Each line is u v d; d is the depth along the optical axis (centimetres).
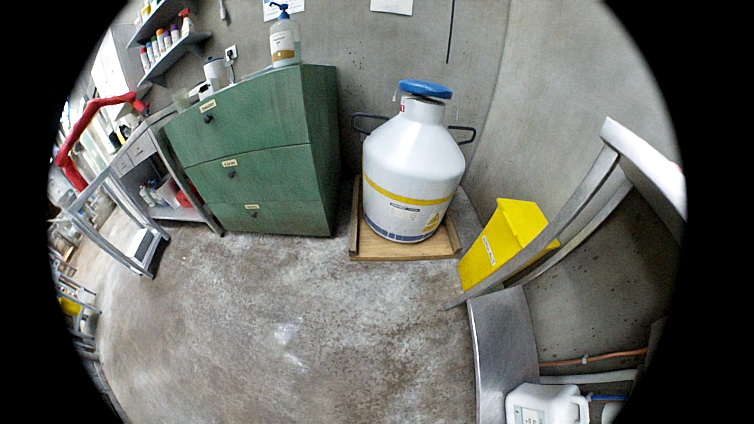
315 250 86.9
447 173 52.4
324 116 60.1
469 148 101.0
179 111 37.3
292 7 33.4
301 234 85.7
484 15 29.5
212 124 36.5
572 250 29.6
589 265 20.6
